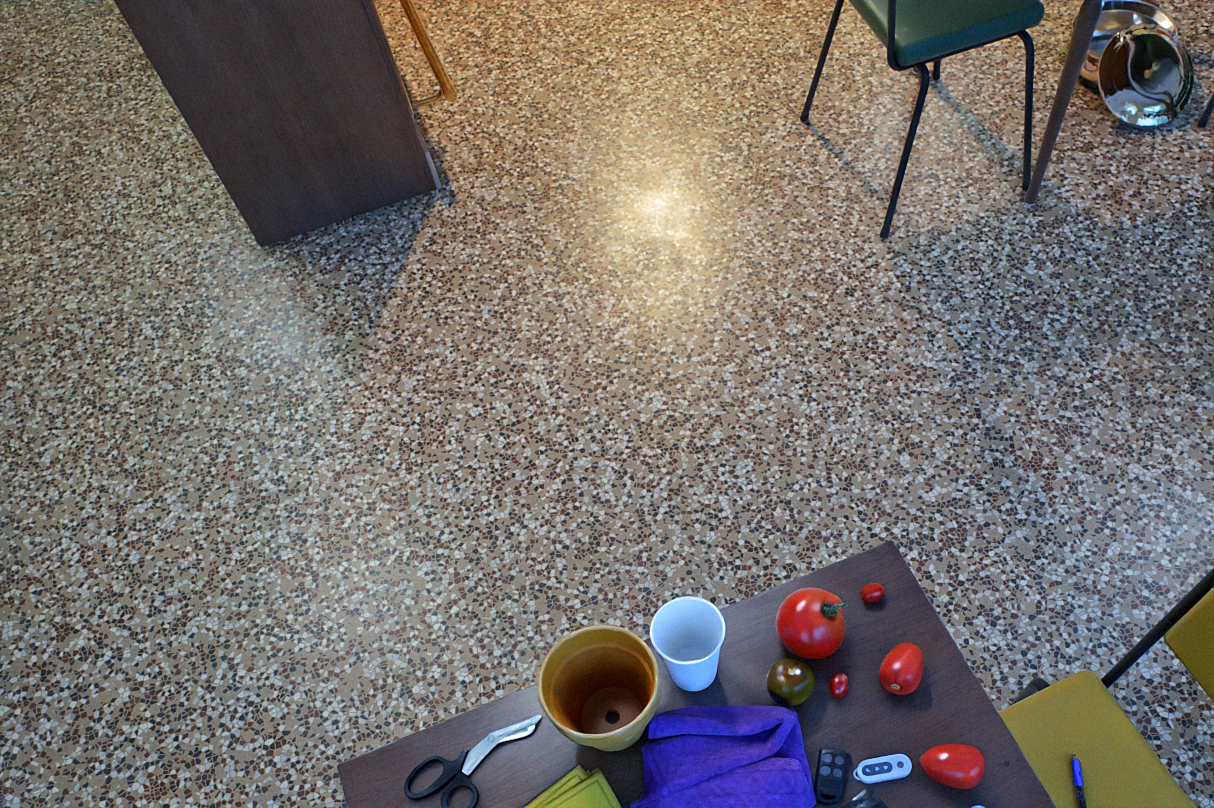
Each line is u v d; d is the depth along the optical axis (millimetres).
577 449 2294
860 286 2478
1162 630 1319
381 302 2548
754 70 2895
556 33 3032
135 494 2307
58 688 2082
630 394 2360
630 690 1178
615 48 2981
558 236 2622
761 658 1202
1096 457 2201
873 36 2937
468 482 2268
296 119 2416
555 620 2089
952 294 2448
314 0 2208
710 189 2673
